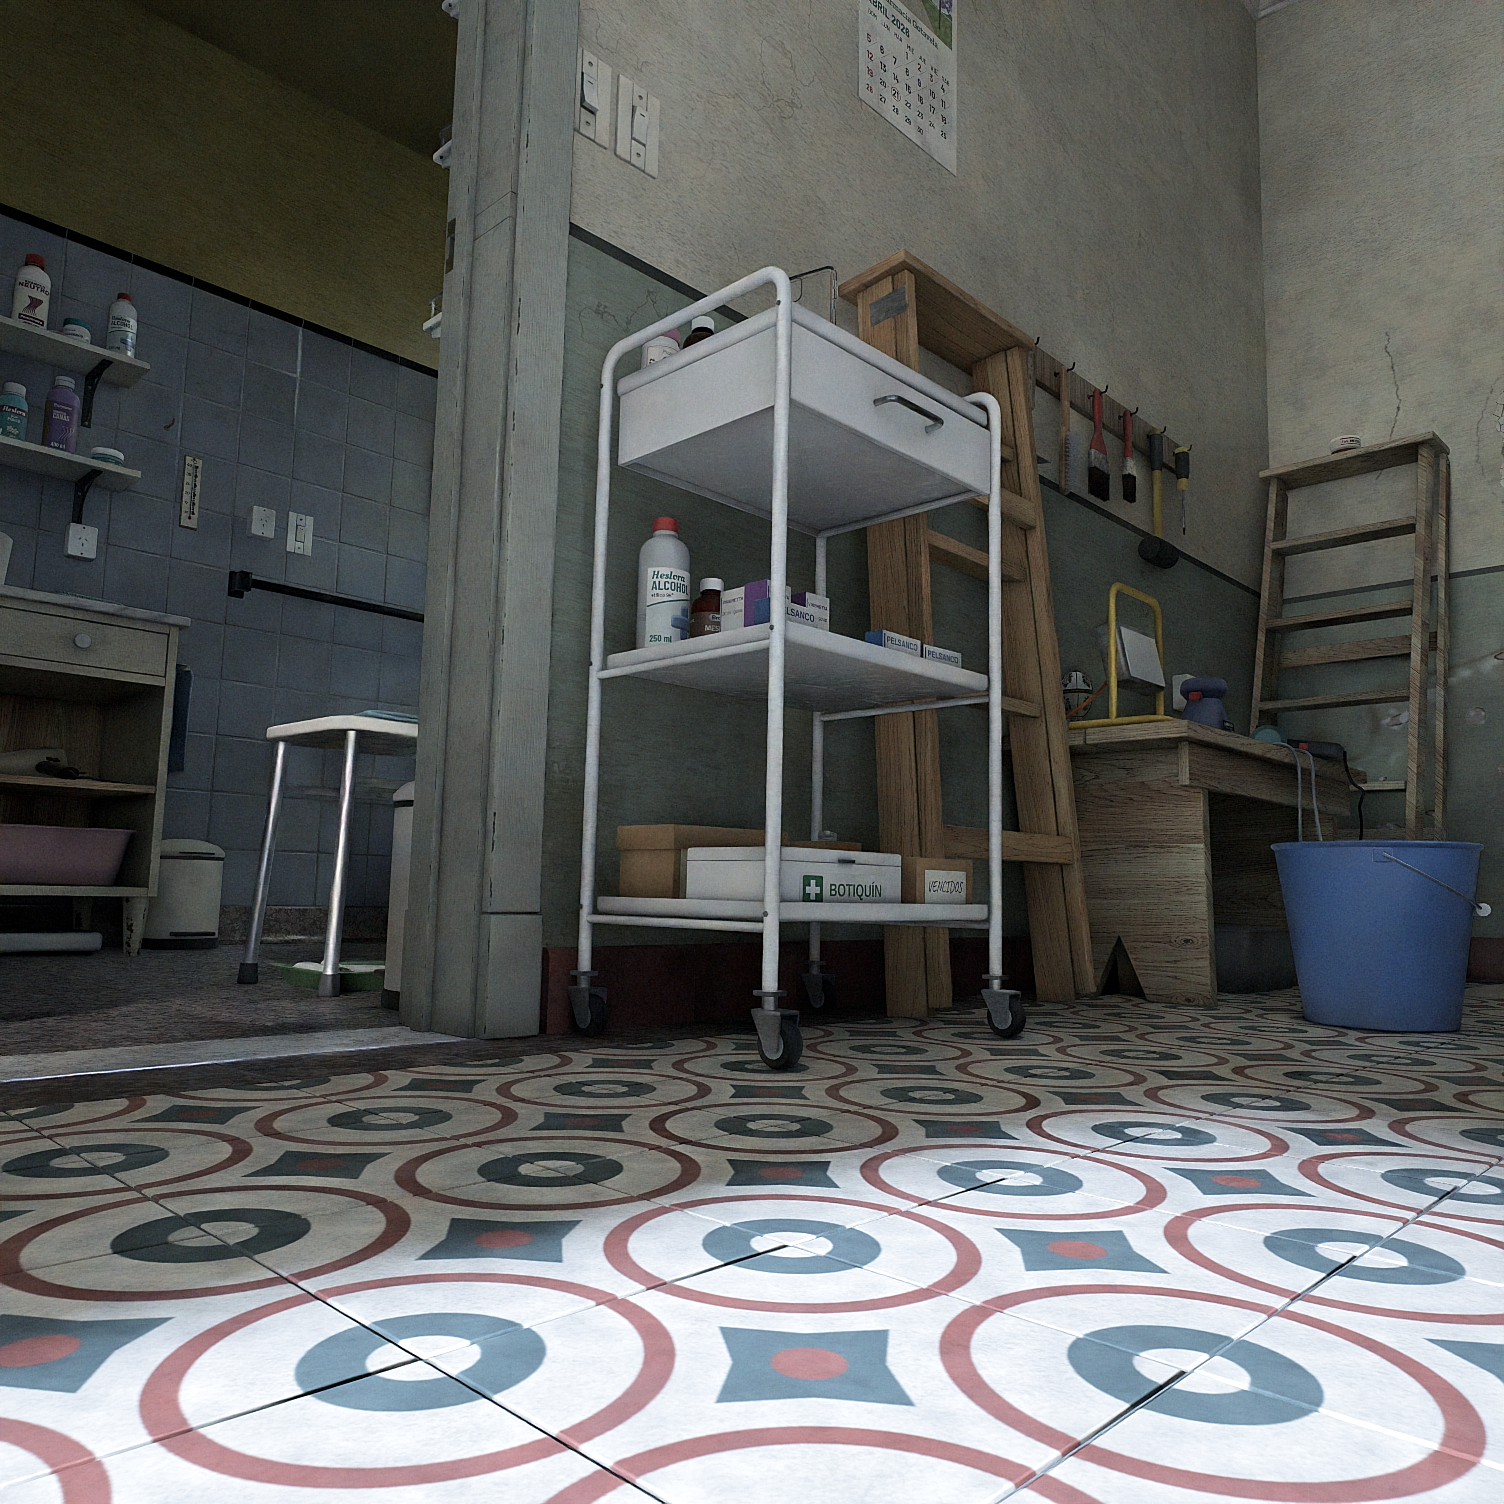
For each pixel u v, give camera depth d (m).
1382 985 1.549
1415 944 1.537
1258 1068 1.182
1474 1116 0.937
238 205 3.185
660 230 1.559
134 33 3.013
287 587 3.135
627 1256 0.532
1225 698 2.887
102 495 2.878
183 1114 0.829
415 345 3.561
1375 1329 0.462
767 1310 0.468
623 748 1.453
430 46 3.148
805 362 1.215
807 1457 0.347
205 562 3.050
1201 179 2.994
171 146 3.063
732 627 1.362
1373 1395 0.400
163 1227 0.561
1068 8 2.497
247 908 3.054
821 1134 0.810
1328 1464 0.350
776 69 1.760
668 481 1.455
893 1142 0.789
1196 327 2.905
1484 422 2.858
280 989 1.797
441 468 1.434
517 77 1.400
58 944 2.417
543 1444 0.351
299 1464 0.336
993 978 1.397
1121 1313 0.474
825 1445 0.355
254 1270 0.502
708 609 1.401
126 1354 0.411
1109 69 2.629
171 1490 0.320
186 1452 0.341
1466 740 2.817
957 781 1.994
